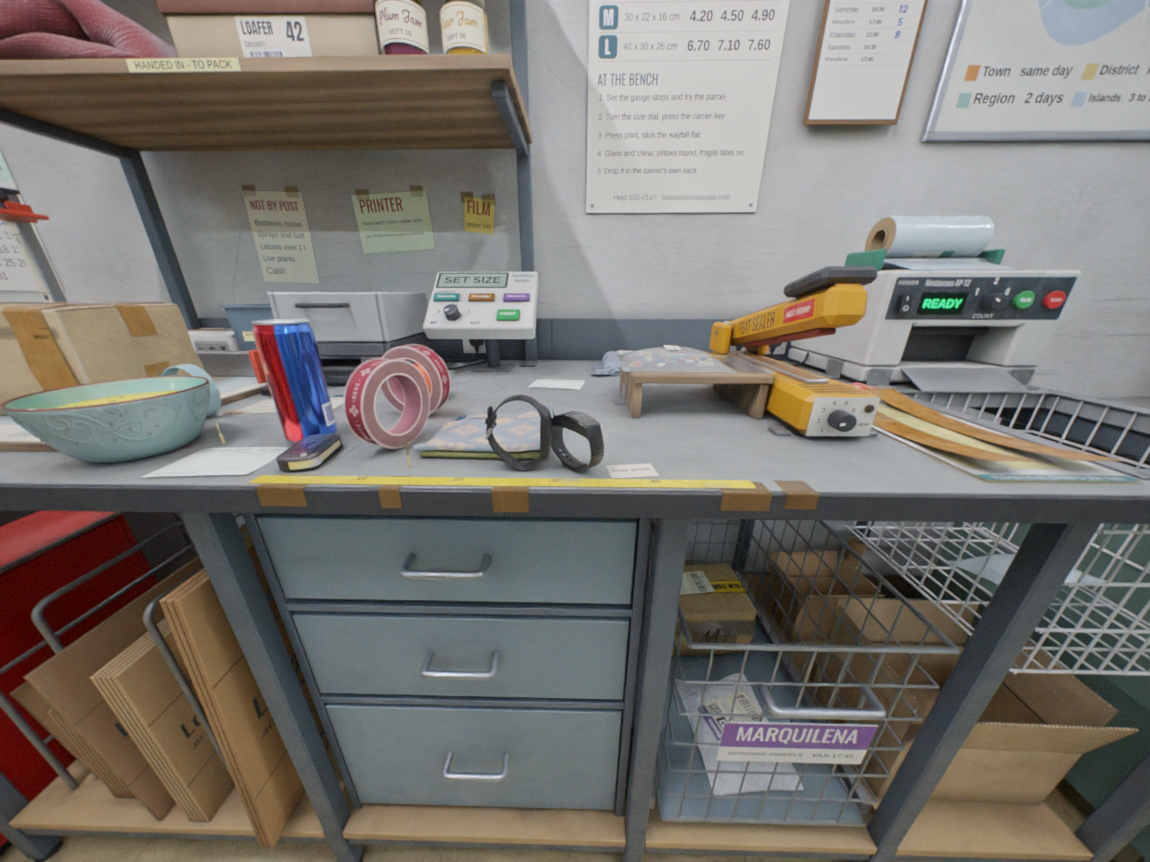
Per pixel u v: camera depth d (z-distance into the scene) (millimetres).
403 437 453
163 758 608
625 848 671
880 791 704
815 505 355
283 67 555
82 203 953
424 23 565
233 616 474
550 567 476
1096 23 781
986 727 592
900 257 787
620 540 458
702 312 1017
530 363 967
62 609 811
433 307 792
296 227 961
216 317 1051
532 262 918
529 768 637
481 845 678
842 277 448
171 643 611
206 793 672
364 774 654
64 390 432
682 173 897
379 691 572
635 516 365
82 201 951
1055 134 848
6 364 500
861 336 747
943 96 827
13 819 682
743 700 805
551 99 854
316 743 599
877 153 878
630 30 804
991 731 601
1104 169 880
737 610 898
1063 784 845
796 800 671
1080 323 1007
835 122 838
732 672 896
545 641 525
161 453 435
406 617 515
